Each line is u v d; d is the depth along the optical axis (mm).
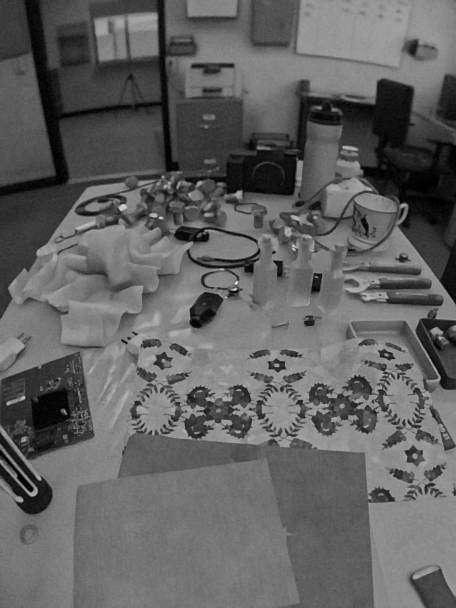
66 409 400
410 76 2486
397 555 341
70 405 409
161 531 334
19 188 2757
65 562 308
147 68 4991
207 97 2208
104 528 330
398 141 2065
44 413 388
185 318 522
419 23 2110
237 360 476
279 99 2608
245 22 2066
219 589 308
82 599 289
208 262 618
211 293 531
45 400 398
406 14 2046
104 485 355
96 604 287
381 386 437
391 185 3151
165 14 1924
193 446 393
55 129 2475
